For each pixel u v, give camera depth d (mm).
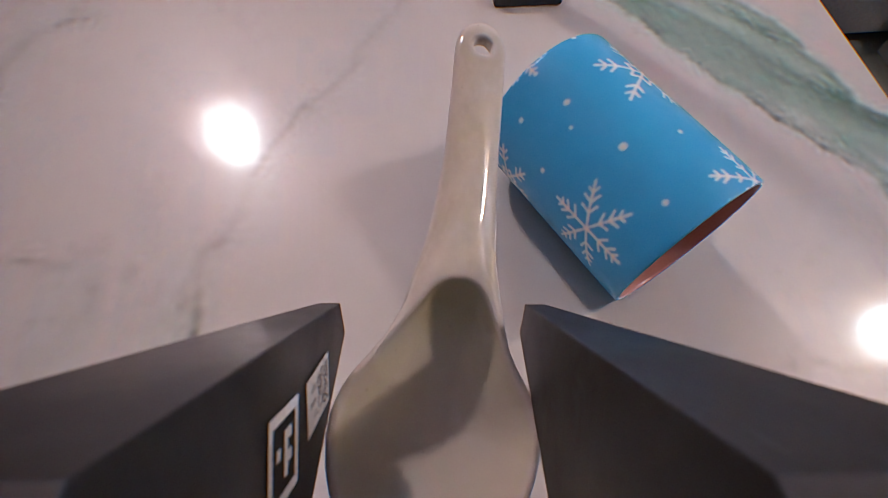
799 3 440
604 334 82
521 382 112
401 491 107
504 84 375
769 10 433
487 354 115
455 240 110
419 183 330
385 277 297
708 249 319
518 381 112
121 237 300
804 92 389
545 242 315
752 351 289
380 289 294
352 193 323
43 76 354
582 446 74
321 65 374
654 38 408
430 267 109
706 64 398
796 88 391
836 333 297
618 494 59
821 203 341
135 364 59
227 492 55
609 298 299
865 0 1502
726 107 377
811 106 383
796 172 352
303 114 351
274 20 393
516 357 280
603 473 65
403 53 384
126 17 386
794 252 321
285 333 79
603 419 65
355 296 291
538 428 104
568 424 81
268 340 74
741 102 380
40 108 341
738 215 332
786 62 404
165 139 335
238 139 338
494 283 112
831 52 412
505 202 327
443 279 108
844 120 378
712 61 400
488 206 116
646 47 403
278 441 72
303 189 323
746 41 413
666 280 307
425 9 409
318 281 294
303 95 359
